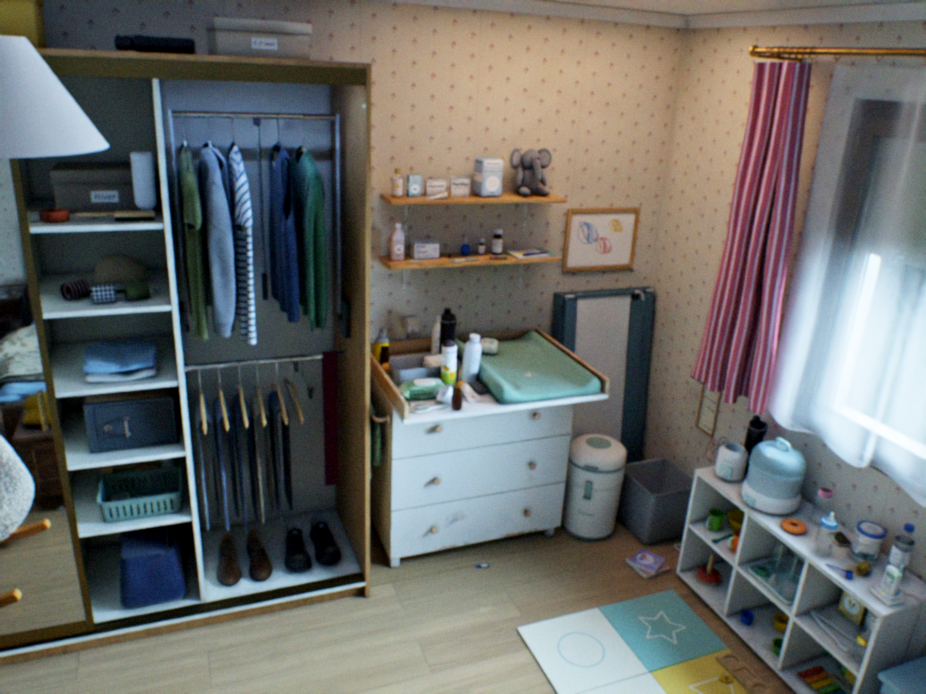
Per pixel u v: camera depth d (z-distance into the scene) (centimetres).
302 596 308.8
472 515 344.6
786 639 282.7
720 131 337.2
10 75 102.2
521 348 359.2
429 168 328.7
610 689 278.7
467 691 275.5
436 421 319.3
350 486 330.9
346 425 327.3
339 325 311.7
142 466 311.8
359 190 267.9
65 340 295.3
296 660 285.4
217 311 265.5
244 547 336.3
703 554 346.1
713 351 314.8
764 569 302.8
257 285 316.6
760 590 294.1
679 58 355.6
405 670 283.7
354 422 310.6
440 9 306.4
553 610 320.3
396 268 319.1
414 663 287.4
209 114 261.2
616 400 395.2
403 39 305.2
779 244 279.8
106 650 284.1
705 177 349.6
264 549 327.1
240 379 300.0
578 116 346.6
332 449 325.5
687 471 381.9
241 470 299.5
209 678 274.4
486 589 331.3
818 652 293.5
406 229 334.2
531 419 337.9
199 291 263.1
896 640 249.3
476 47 317.6
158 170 286.4
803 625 273.8
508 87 329.1
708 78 341.4
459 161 332.7
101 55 215.4
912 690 235.4
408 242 337.2
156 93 231.4
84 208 254.8
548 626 309.6
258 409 301.8
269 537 344.5
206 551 332.0
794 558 312.6
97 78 267.9
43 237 279.4
